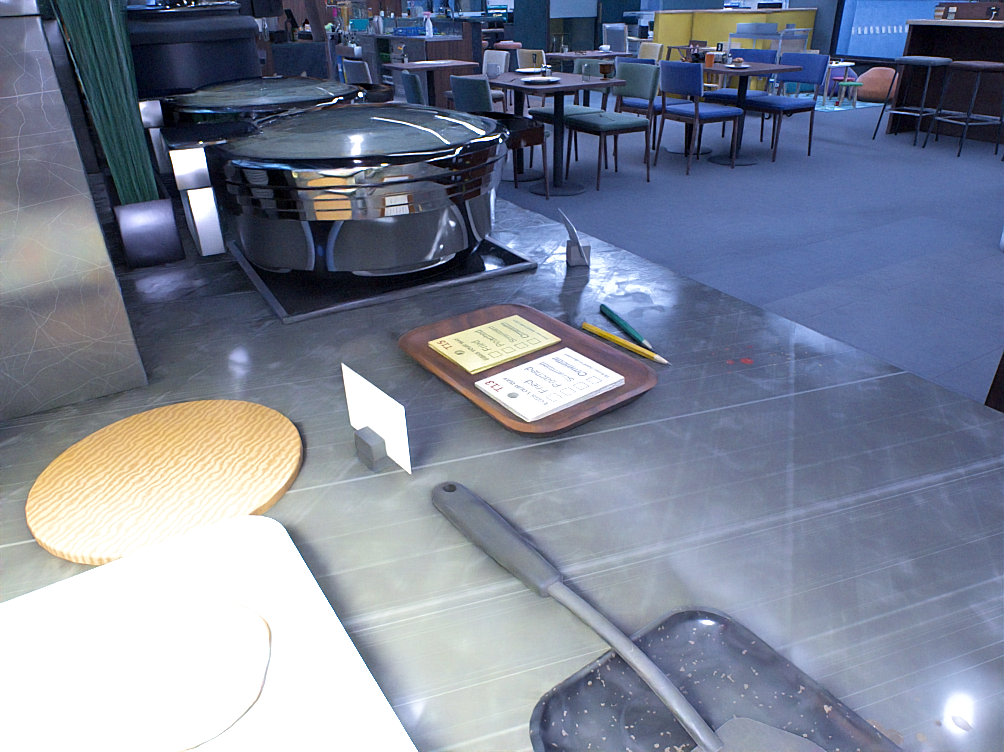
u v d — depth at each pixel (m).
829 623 0.368
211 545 0.409
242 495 0.465
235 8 1.429
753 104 5.663
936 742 0.306
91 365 0.587
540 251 0.925
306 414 0.570
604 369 0.599
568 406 0.555
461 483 0.485
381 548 0.428
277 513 0.460
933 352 2.616
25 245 0.526
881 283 3.252
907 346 2.665
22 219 0.518
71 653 0.353
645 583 0.398
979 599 0.379
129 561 0.387
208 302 0.793
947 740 0.307
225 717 0.314
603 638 0.339
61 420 0.570
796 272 3.401
